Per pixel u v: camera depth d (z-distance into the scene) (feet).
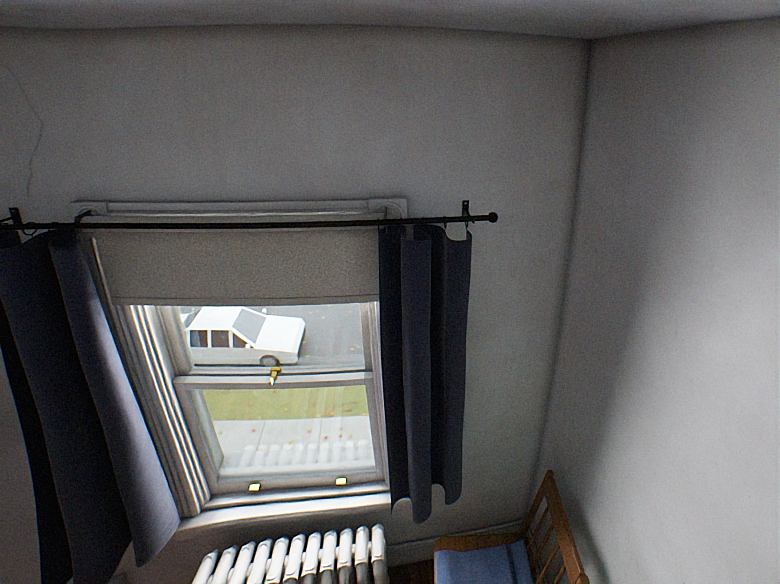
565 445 4.082
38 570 3.585
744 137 1.980
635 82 2.986
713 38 2.170
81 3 1.704
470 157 3.658
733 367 1.967
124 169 2.947
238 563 3.605
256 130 3.167
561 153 3.865
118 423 2.917
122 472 3.013
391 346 3.627
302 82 3.173
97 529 3.076
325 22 2.972
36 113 2.667
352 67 3.241
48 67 2.620
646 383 2.760
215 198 3.201
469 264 3.303
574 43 3.642
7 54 2.535
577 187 3.989
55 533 3.105
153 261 3.047
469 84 3.503
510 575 3.744
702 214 2.302
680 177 2.507
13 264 2.407
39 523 2.976
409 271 3.181
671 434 2.415
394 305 3.576
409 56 3.330
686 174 2.449
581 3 1.955
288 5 2.174
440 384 3.927
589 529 3.394
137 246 2.985
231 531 4.065
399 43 3.286
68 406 2.772
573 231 4.077
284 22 2.917
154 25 2.680
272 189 3.305
